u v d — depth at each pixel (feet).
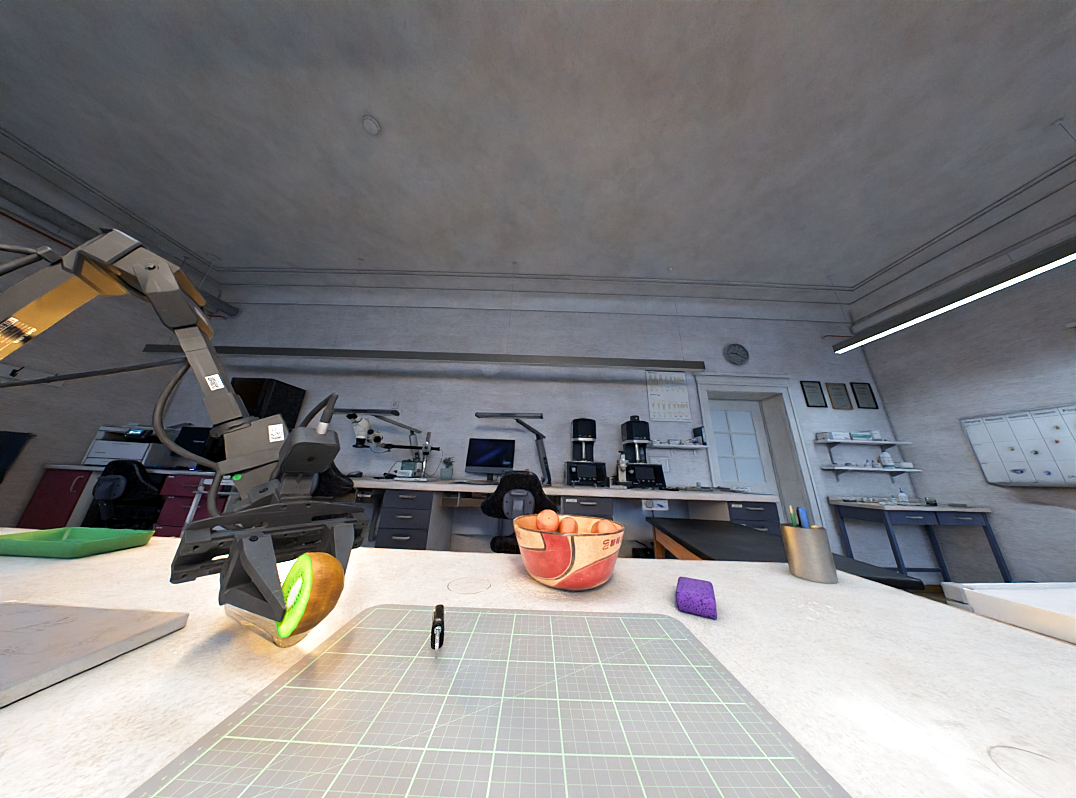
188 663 0.853
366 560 1.909
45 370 7.778
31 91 5.447
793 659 0.998
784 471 10.702
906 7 4.223
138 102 5.684
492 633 1.089
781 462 10.852
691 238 8.812
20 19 4.477
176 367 10.840
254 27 4.674
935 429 9.361
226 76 5.303
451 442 10.287
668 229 8.523
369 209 8.165
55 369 7.956
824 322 12.090
